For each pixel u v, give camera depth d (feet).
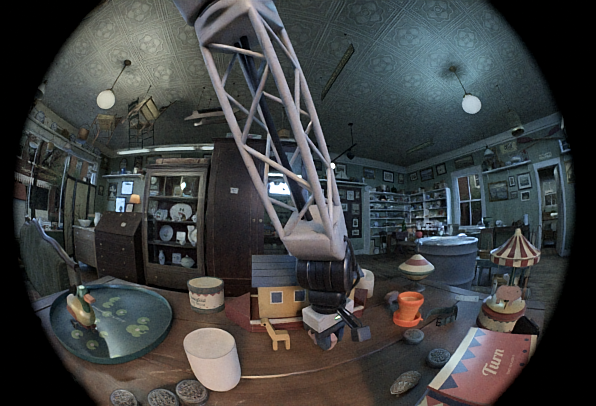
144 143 11.566
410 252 15.183
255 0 0.263
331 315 0.883
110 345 0.381
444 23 1.828
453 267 2.787
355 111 9.332
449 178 12.852
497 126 5.581
